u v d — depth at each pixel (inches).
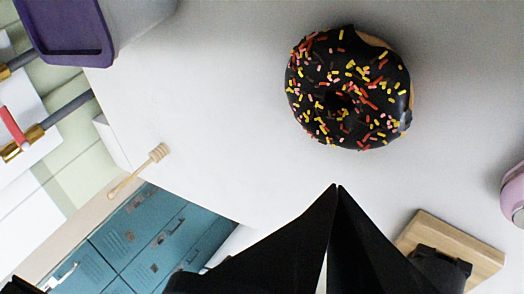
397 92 7.06
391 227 11.55
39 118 18.76
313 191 12.91
